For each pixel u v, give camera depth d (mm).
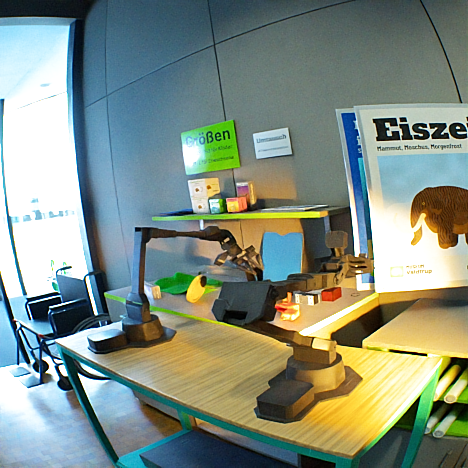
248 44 1850
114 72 2742
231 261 1628
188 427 1738
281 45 1720
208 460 1328
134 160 2733
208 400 860
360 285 1387
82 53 3080
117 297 2016
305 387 795
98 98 2958
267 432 696
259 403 758
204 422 1870
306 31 1602
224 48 1965
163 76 2356
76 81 3136
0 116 5151
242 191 1967
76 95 3157
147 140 2587
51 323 2391
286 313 1425
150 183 2650
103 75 2860
